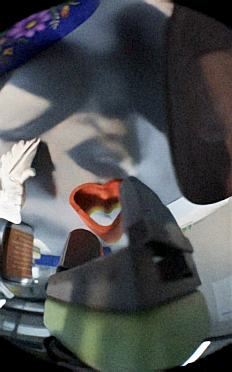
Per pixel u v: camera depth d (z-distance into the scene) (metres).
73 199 0.094
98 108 0.059
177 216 0.235
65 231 0.200
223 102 0.052
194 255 0.390
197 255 0.378
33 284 4.407
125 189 0.065
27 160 0.059
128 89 0.052
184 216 0.250
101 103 0.057
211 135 0.080
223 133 0.078
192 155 0.076
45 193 0.108
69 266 0.076
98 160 0.090
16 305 1.832
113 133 0.074
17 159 0.055
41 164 0.081
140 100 0.058
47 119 0.056
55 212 0.140
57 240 0.249
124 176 0.110
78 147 0.078
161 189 0.138
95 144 0.079
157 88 0.052
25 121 0.051
